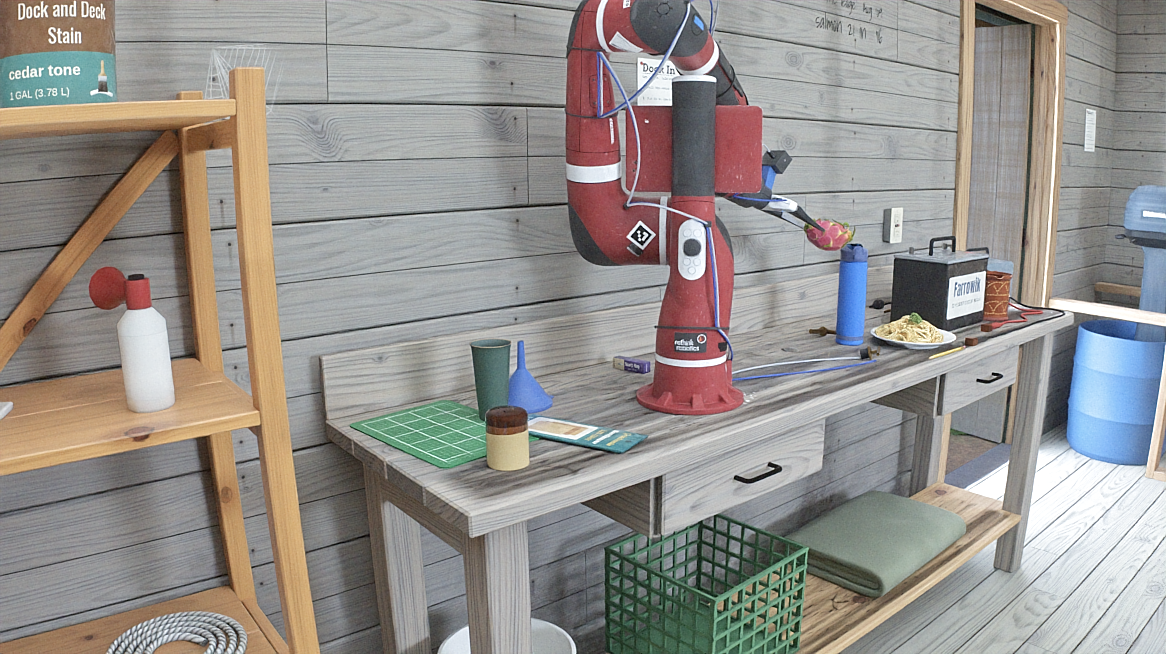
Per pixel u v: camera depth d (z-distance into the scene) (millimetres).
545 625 1603
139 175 1209
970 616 2392
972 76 2861
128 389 1014
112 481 1268
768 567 1930
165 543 1342
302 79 1375
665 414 1520
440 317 1657
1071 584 2531
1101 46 3807
